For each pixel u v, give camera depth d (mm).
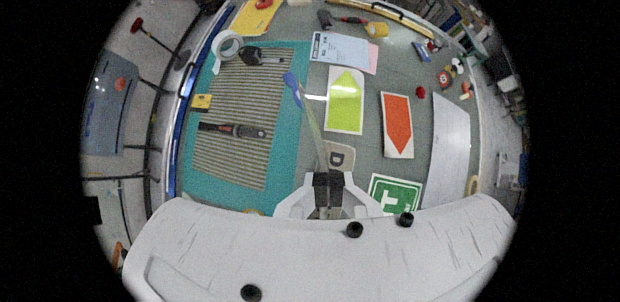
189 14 1337
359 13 467
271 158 438
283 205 71
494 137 1137
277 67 452
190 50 1534
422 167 416
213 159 446
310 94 454
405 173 420
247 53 391
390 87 440
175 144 451
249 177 435
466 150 389
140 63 915
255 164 436
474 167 390
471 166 393
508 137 1054
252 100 450
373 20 461
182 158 471
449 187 388
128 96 753
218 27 479
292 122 440
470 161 395
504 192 991
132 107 1021
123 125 766
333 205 90
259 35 466
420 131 424
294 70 451
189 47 1544
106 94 404
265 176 432
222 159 444
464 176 383
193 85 469
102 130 439
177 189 465
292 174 431
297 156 444
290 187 429
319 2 482
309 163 441
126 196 964
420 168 417
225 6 510
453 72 392
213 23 503
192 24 1538
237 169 439
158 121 1491
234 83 459
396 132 411
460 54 392
